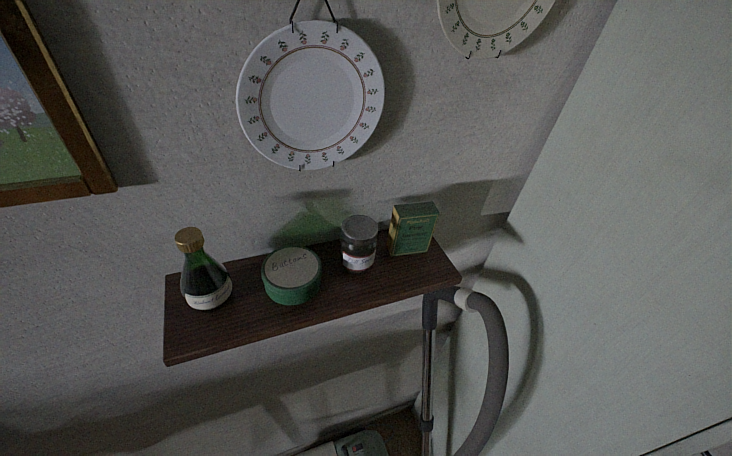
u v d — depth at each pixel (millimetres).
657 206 474
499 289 820
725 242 413
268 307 509
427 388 984
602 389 610
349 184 550
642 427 554
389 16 399
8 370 552
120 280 513
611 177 525
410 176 588
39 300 485
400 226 555
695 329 459
